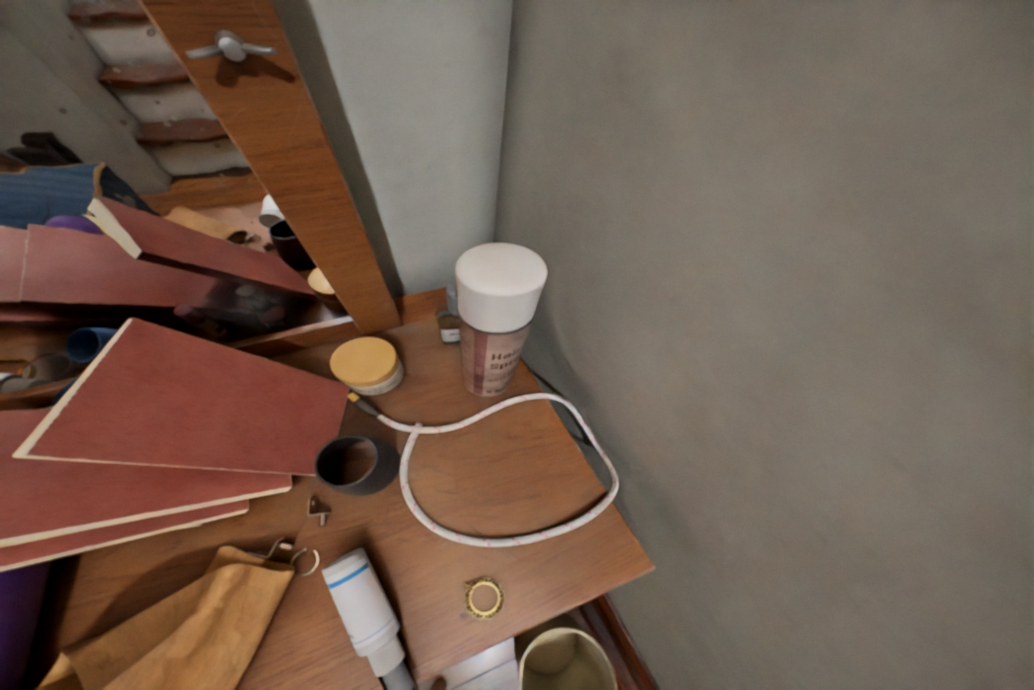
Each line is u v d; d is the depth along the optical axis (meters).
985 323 0.100
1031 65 0.079
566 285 0.318
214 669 0.224
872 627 0.171
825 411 0.151
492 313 0.200
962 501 0.120
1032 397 0.097
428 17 0.225
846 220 0.119
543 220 0.310
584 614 0.800
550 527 0.296
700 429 0.229
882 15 0.095
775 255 0.144
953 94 0.090
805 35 0.111
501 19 0.239
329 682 0.235
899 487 0.136
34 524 0.204
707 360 0.200
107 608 0.253
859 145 0.109
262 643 0.245
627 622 0.580
